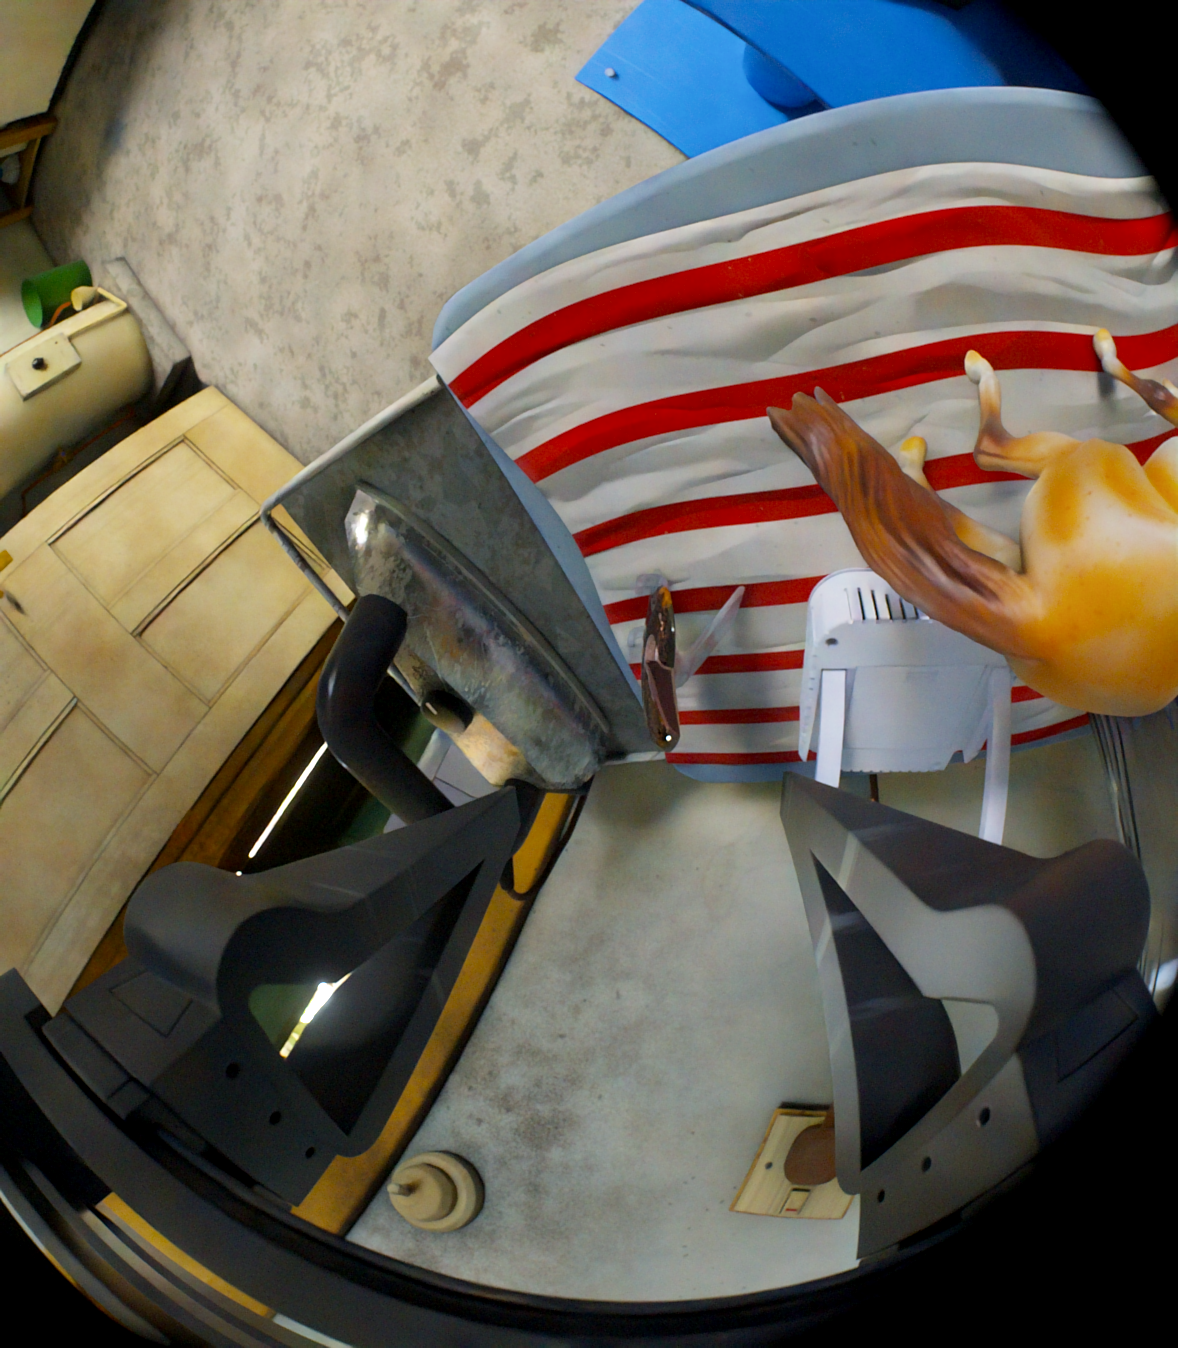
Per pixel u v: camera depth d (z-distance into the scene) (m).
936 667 0.141
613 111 0.563
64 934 0.688
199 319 1.292
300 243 0.996
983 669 0.127
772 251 0.110
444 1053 0.314
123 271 1.199
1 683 0.827
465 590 0.284
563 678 0.313
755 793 0.379
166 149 0.848
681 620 0.233
